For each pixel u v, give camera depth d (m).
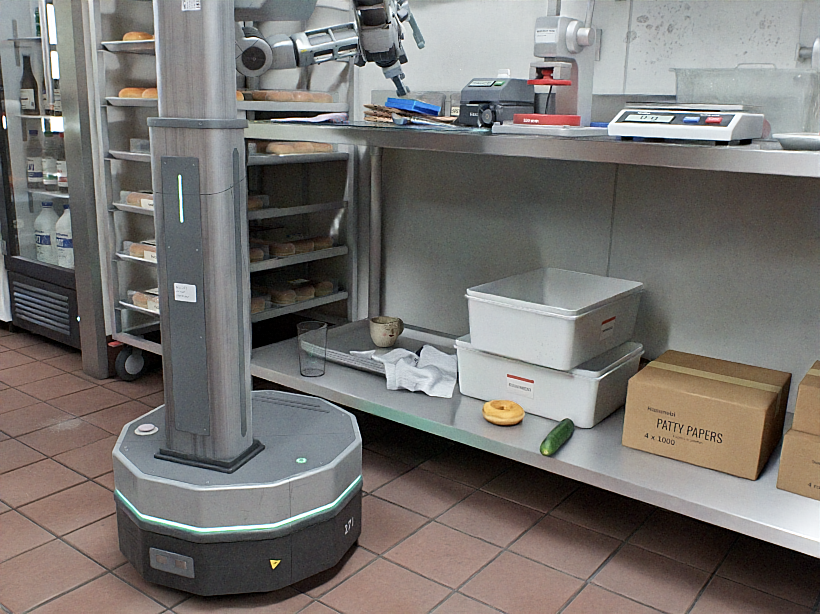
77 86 2.470
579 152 1.499
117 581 1.589
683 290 2.136
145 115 2.685
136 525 1.519
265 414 1.782
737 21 1.928
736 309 2.060
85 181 2.548
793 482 1.561
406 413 1.931
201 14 1.322
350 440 1.657
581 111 1.812
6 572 1.604
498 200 2.433
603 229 2.243
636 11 2.071
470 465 2.148
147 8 2.620
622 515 1.904
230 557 1.476
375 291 2.721
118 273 2.707
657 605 1.559
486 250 2.494
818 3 1.810
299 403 1.850
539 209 2.354
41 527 1.784
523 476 2.093
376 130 1.785
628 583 1.629
